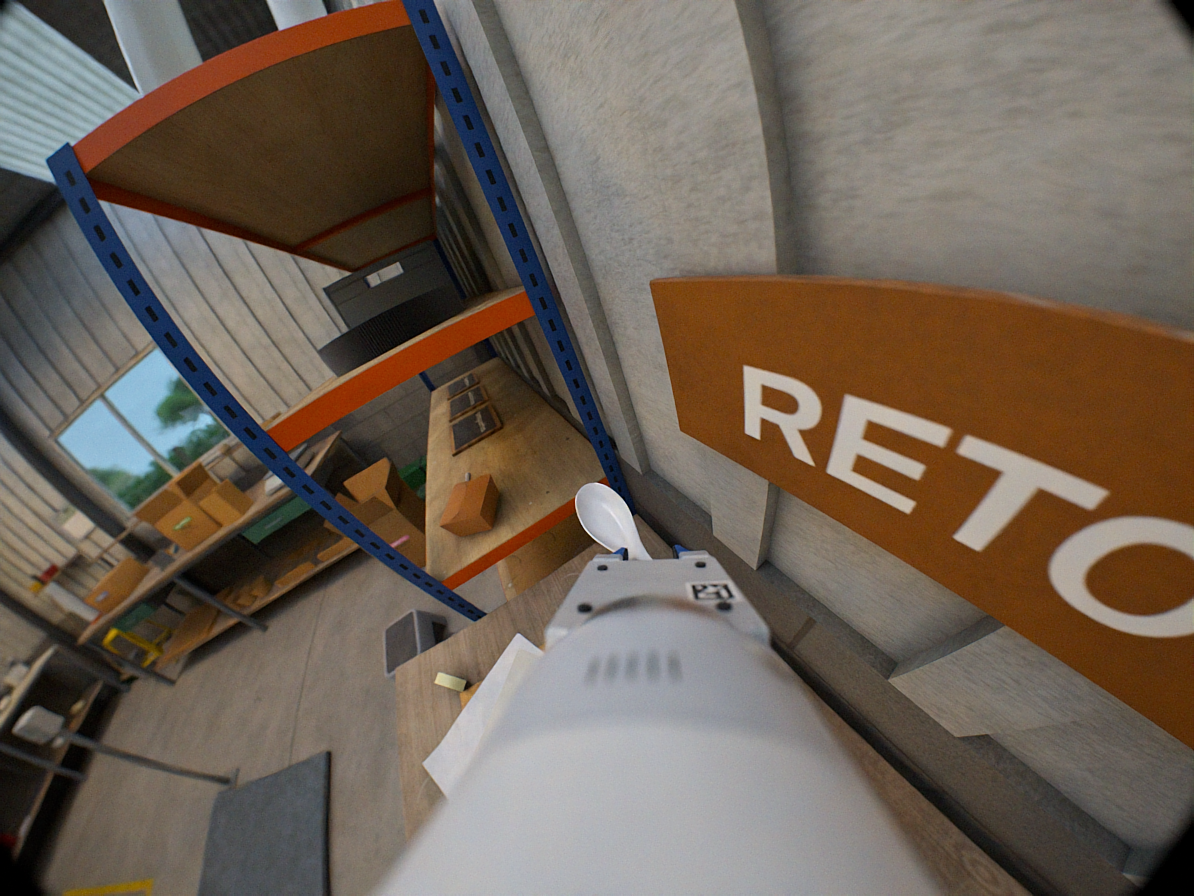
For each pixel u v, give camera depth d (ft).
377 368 1.139
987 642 0.311
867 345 0.338
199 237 3.907
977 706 0.339
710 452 0.936
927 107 0.182
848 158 0.291
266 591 5.392
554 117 0.725
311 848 1.664
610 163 0.679
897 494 0.386
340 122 1.089
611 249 0.910
